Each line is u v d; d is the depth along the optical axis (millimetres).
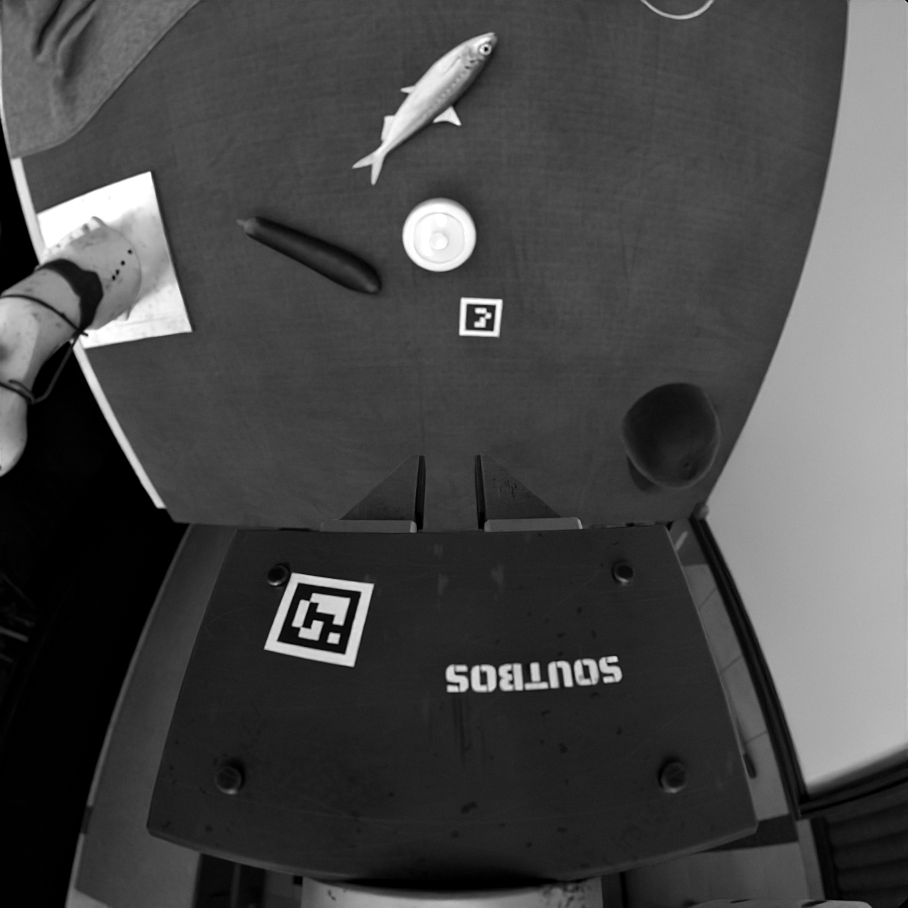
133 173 451
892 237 336
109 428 1301
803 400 574
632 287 587
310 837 57
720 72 363
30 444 922
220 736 71
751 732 1066
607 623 91
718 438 679
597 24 348
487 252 563
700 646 84
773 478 660
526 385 707
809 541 554
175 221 510
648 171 472
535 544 110
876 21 204
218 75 381
